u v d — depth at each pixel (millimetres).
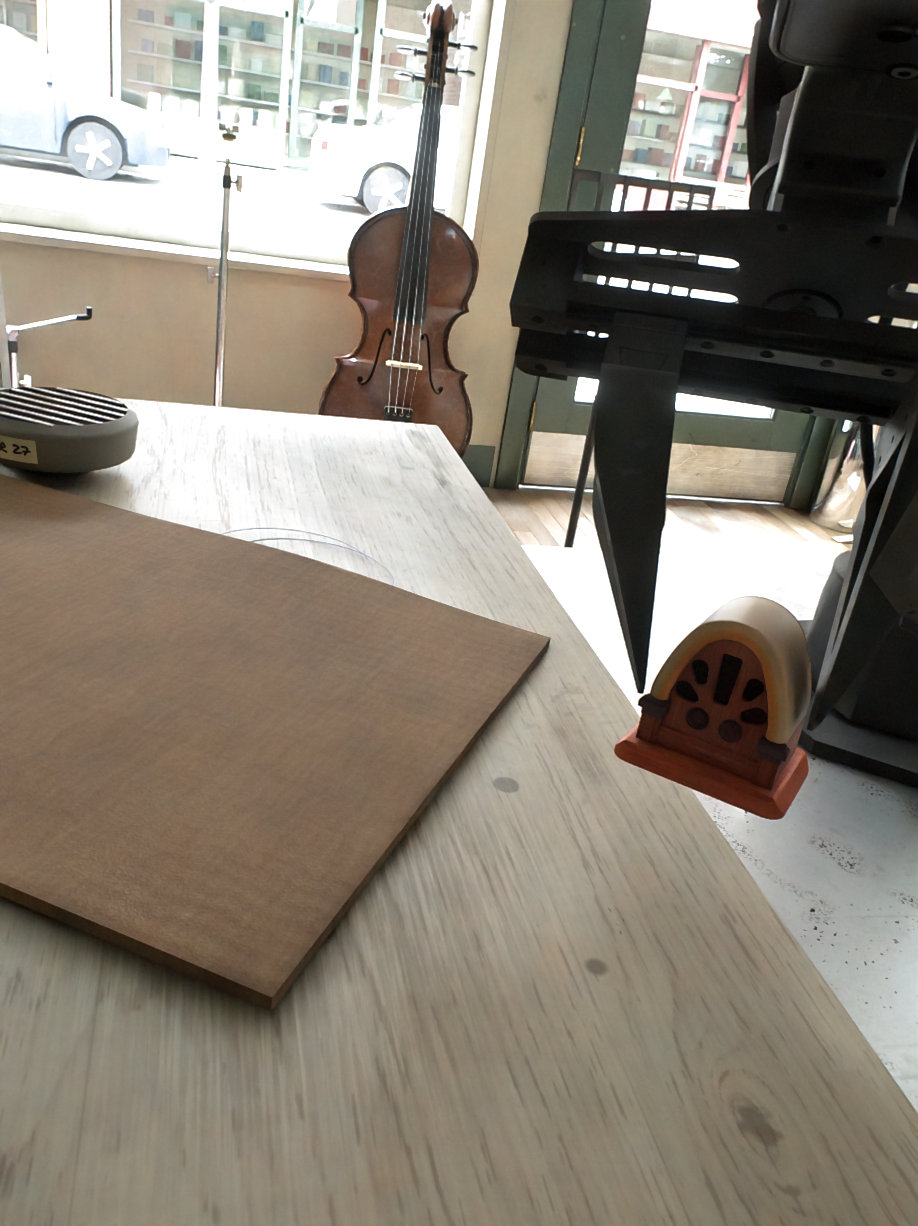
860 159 246
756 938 264
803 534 3439
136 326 2966
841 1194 201
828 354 259
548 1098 210
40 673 320
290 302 3026
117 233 2976
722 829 505
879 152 245
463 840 283
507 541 500
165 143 2370
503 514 3189
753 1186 199
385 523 499
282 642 361
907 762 573
